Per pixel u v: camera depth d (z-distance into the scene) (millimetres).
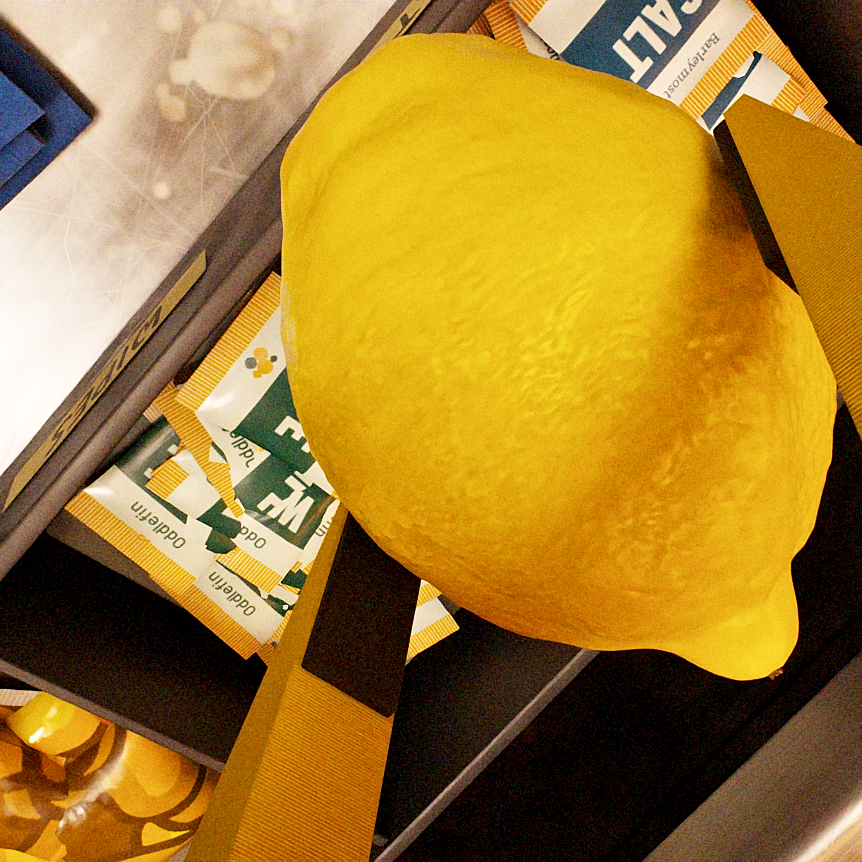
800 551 380
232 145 261
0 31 226
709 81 249
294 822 90
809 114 268
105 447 213
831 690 227
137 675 263
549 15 230
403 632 114
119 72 246
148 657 273
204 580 279
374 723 104
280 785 92
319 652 103
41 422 278
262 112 259
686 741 408
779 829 216
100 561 274
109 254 264
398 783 302
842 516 379
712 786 408
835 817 210
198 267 233
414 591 120
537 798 398
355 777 98
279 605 290
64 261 261
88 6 238
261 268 206
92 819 299
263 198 226
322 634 105
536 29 231
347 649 106
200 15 244
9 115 222
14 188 240
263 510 269
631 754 403
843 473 369
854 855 212
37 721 294
